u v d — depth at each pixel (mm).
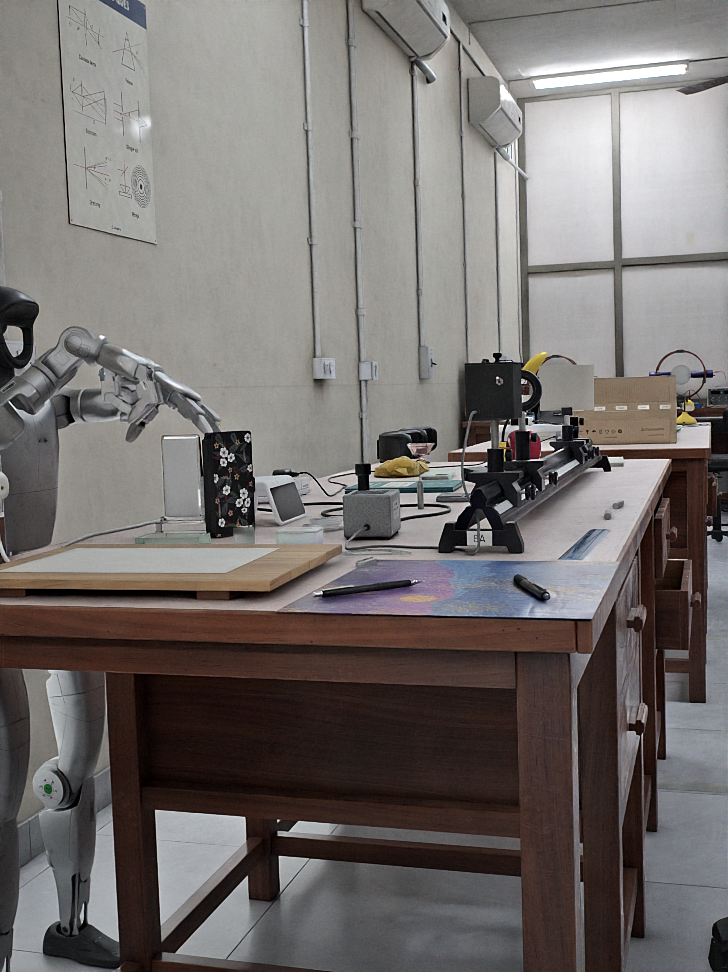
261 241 4365
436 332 7136
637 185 9995
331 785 1922
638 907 2333
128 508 3352
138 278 3424
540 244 10271
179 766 1998
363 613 1201
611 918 1767
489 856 2424
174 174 3660
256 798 1925
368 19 5769
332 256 5184
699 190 9857
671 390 4227
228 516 1896
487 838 2882
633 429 4270
